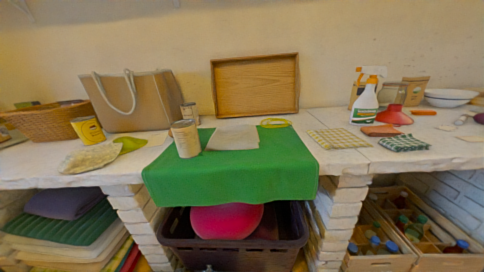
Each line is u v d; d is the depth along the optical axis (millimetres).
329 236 587
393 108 609
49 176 448
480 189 697
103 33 763
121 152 544
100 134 645
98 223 739
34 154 591
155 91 652
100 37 770
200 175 421
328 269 698
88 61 820
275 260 593
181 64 816
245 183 432
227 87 822
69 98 910
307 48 771
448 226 786
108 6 716
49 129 666
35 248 692
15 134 791
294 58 783
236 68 803
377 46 761
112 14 728
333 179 500
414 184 986
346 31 737
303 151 467
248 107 836
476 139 454
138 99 652
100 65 827
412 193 960
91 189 827
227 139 555
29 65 835
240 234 583
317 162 409
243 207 633
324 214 580
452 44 750
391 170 410
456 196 784
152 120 698
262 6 703
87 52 801
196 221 619
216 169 419
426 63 789
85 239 679
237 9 710
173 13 722
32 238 654
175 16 726
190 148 463
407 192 992
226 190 449
